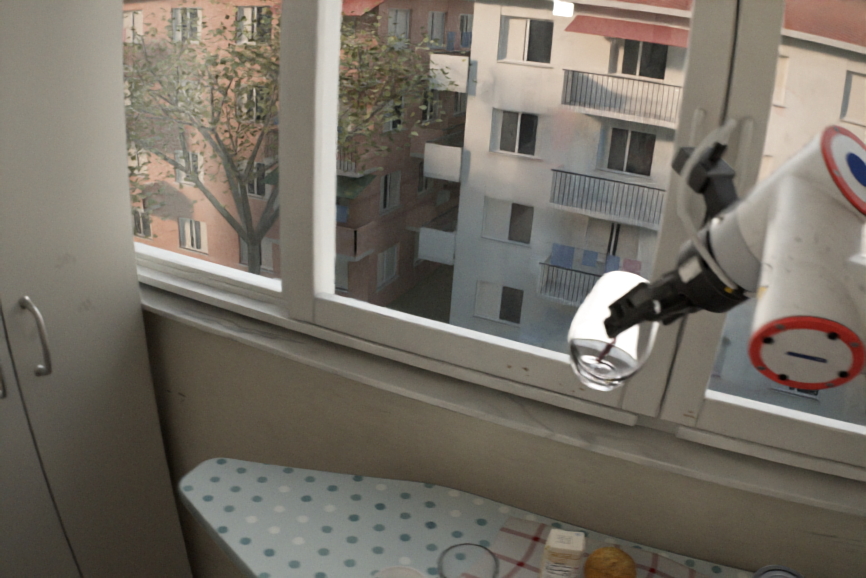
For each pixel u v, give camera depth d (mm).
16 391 942
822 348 366
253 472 977
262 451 1256
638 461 860
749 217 478
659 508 928
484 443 1020
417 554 847
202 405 1288
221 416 1273
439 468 1077
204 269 1210
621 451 867
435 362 998
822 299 358
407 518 912
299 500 929
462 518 919
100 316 1092
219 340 1196
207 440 1323
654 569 829
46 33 845
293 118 959
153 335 1281
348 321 1046
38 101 870
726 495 874
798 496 774
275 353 1073
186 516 1478
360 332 1044
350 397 1104
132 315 1166
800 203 412
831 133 419
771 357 394
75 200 987
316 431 1169
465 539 879
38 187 912
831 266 370
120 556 1233
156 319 1259
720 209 536
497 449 1013
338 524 890
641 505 939
